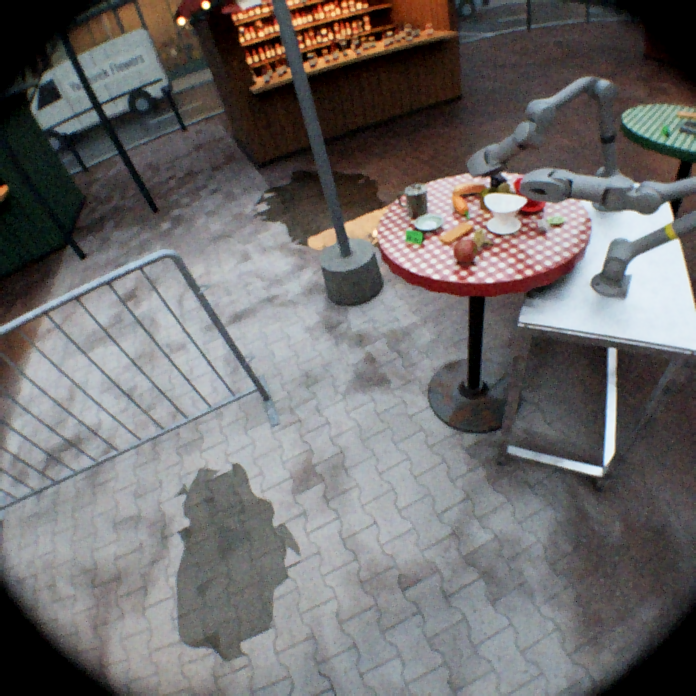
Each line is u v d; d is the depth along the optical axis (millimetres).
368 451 1900
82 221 5360
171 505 1897
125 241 4385
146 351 2822
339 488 1796
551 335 1044
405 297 2645
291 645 1372
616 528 1418
